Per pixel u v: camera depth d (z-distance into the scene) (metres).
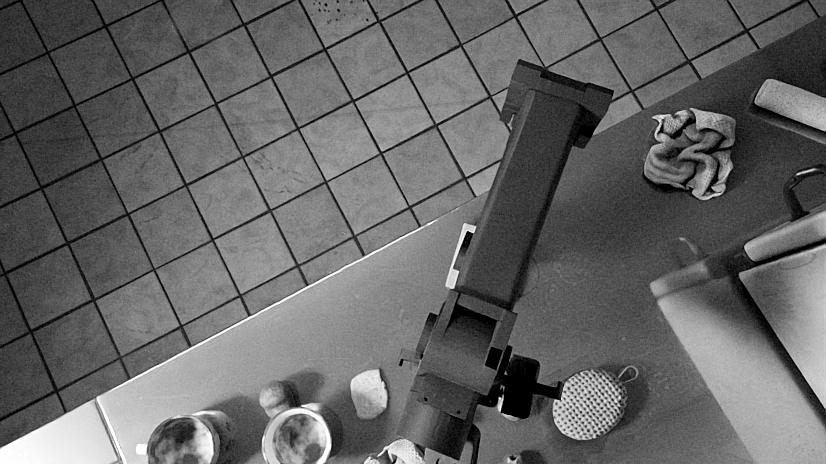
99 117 2.047
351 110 2.028
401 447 1.015
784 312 0.988
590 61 2.029
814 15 2.027
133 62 2.070
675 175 1.081
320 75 2.048
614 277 1.081
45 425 1.074
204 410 1.069
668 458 1.038
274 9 2.086
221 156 2.018
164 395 1.075
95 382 1.929
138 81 2.062
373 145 2.010
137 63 2.069
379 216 1.977
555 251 1.090
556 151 0.672
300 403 1.066
